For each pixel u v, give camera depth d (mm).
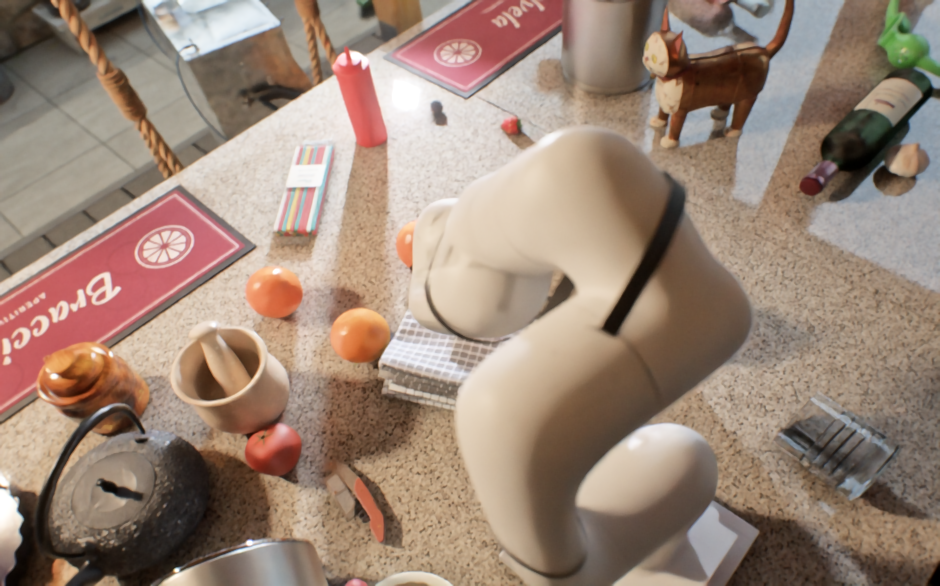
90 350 815
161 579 595
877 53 1203
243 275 1009
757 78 1008
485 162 1114
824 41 1236
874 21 1260
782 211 1001
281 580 605
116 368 820
